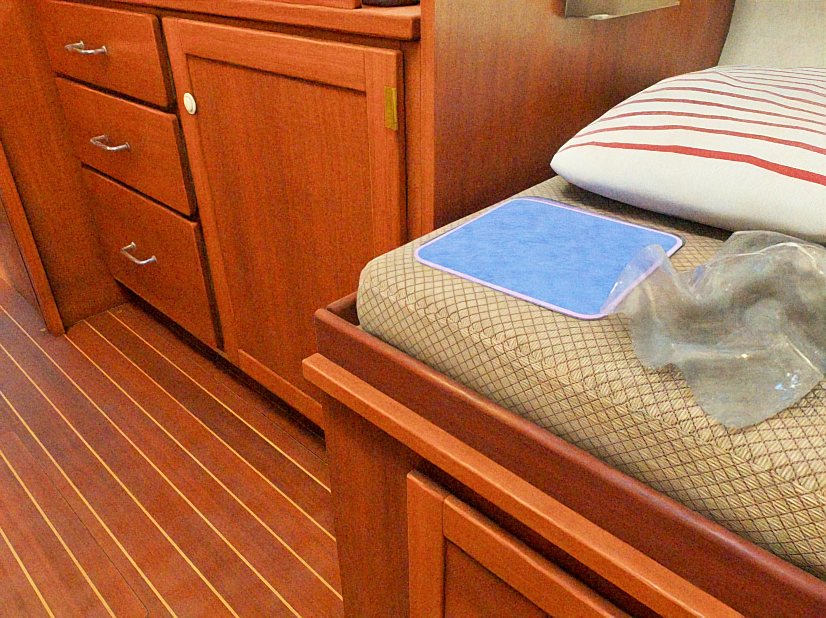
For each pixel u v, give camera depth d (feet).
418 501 2.070
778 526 1.336
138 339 5.273
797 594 1.282
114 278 5.628
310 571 3.349
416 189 2.520
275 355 3.861
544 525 1.642
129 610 3.172
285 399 3.959
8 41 4.474
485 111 2.517
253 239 3.512
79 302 5.477
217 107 3.258
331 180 2.818
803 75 2.526
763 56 3.753
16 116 4.666
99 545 3.517
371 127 2.485
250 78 2.958
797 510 1.304
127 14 3.504
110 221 4.940
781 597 1.311
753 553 1.335
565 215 2.322
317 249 3.104
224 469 3.990
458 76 2.335
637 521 1.510
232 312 4.051
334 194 2.841
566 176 2.380
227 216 3.623
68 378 4.826
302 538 3.531
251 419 4.393
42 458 4.096
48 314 5.213
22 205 4.898
